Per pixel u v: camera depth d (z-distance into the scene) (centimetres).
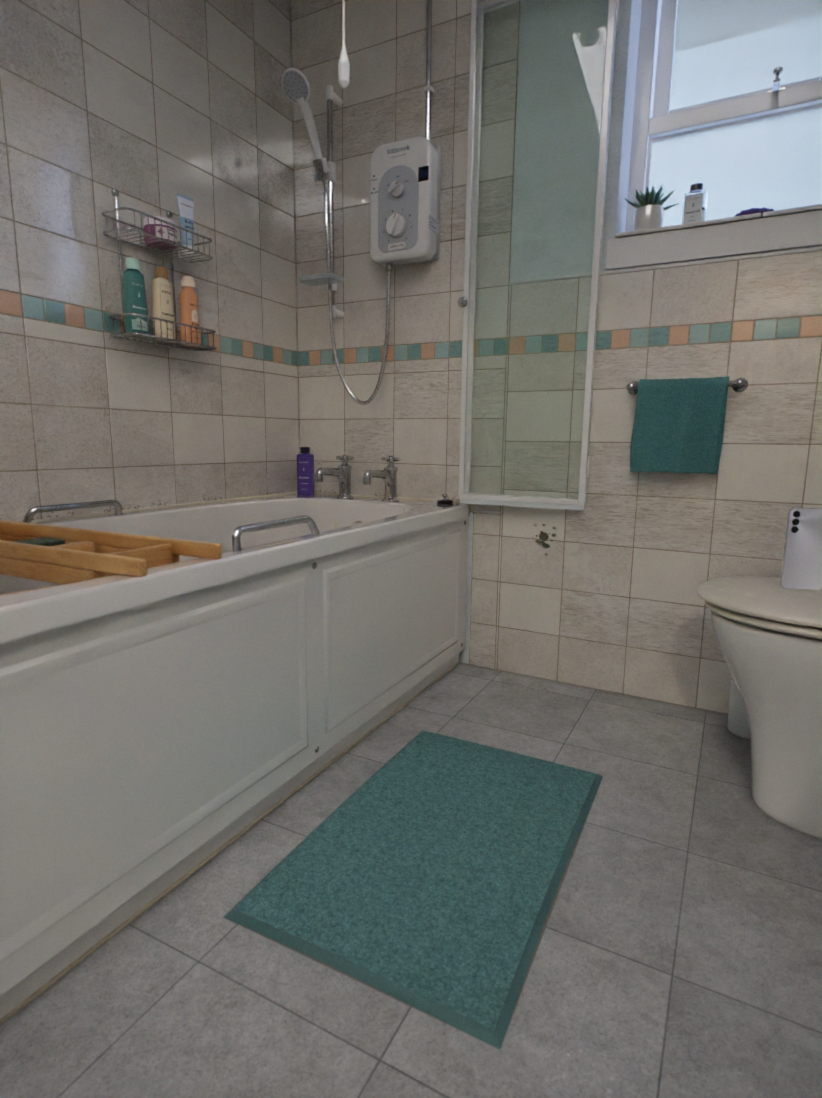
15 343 138.8
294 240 218.3
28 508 144.5
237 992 85.8
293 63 209.2
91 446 157.0
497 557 200.3
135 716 92.5
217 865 110.8
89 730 86.0
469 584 207.1
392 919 97.6
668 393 163.5
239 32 188.4
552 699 183.2
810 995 86.7
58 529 120.0
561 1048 78.5
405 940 93.5
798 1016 83.5
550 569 192.7
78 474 154.6
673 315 167.0
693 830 122.5
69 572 96.2
